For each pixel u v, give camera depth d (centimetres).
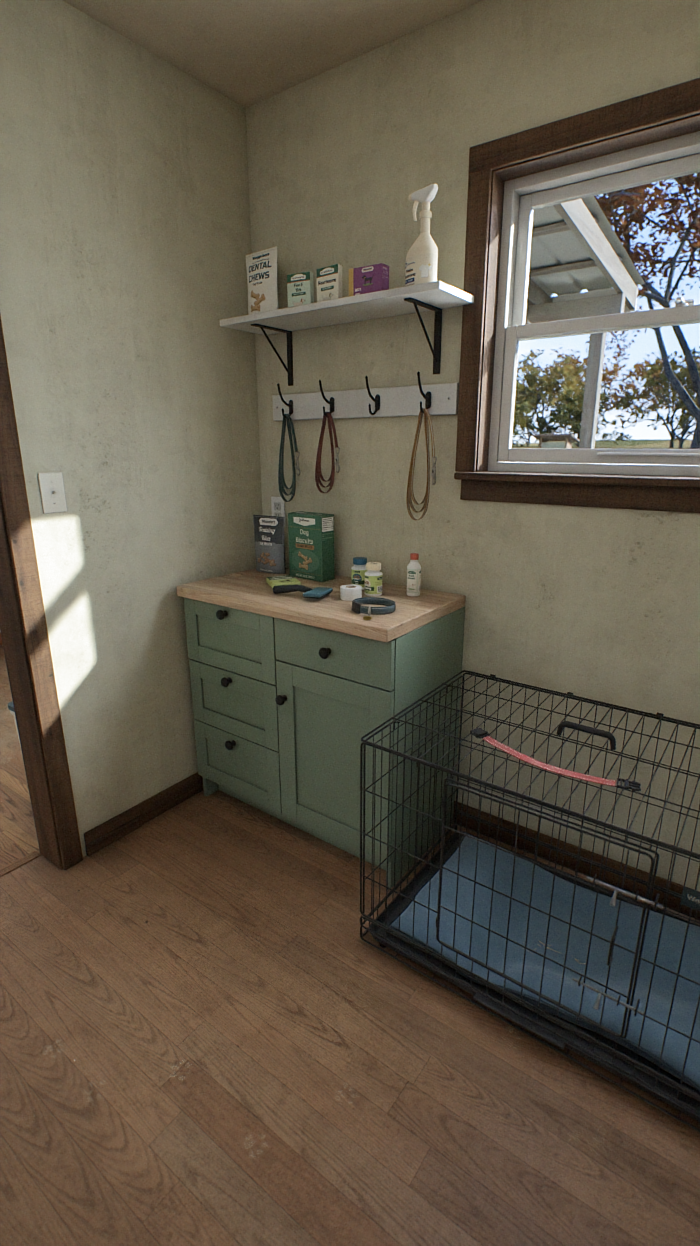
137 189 176.1
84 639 187.1
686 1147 116.0
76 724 189.7
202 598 200.7
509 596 185.7
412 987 151.5
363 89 175.9
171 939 166.4
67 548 177.7
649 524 157.5
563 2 141.9
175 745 224.2
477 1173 112.1
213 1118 121.6
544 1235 103.0
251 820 219.7
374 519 209.0
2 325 153.5
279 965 158.0
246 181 207.0
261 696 198.1
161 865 196.0
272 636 188.2
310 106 187.3
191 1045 136.6
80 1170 112.5
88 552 183.3
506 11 149.4
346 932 168.9
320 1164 113.6
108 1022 142.1
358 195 184.7
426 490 189.6
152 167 178.7
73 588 181.3
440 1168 113.0
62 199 159.9
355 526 214.6
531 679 187.7
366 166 181.0
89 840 199.2
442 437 186.7
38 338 161.1
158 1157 114.7
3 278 151.8
